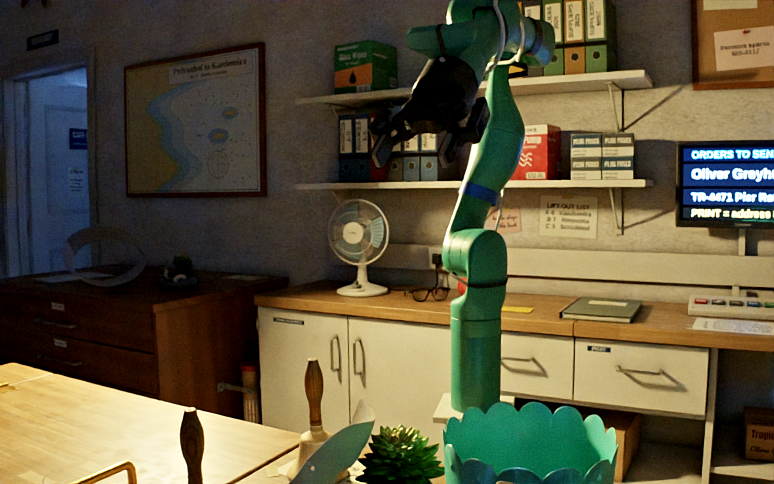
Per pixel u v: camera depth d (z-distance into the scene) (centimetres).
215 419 105.5
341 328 227.3
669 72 211.8
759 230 201.6
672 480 187.8
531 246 239.2
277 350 241.8
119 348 236.6
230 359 259.9
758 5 195.2
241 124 298.5
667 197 215.1
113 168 347.4
